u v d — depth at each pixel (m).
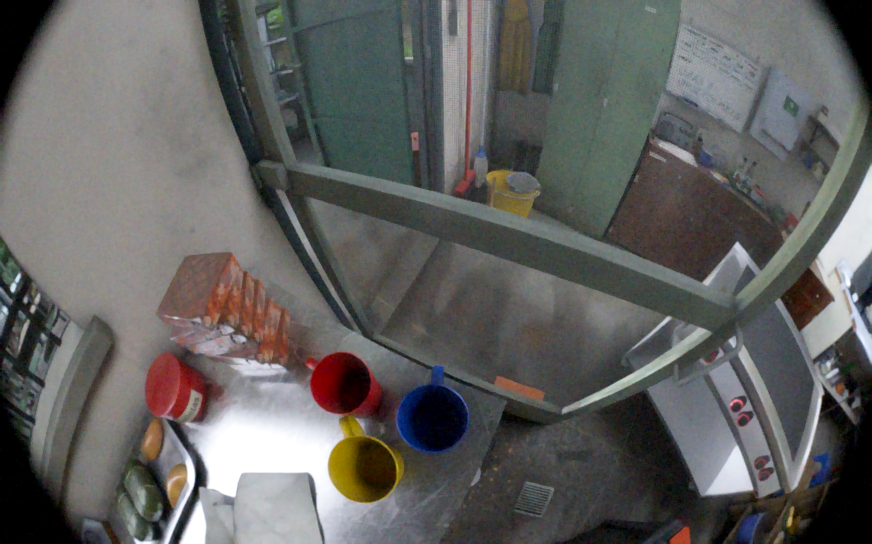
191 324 0.218
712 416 0.692
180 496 0.154
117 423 0.166
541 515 0.685
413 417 0.321
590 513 0.645
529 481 0.806
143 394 0.250
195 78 0.249
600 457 0.822
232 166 0.396
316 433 0.300
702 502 0.446
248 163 0.429
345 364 0.326
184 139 0.281
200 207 0.356
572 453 0.863
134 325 0.247
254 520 0.162
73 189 0.104
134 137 0.189
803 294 0.523
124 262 0.223
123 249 0.218
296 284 0.674
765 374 0.332
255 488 0.204
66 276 0.106
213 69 0.271
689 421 0.725
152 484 0.139
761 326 0.443
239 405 0.311
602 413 0.964
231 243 0.447
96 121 0.111
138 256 0.249
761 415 0.274
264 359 0.314
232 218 0.434
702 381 0.838
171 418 0.228
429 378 0.363
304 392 0.341
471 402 0.337
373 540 0.199
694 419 0.722
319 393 0.282
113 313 0.202
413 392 0.276
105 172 0.157
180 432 0.249
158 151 0.241
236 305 0.277
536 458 0.873
